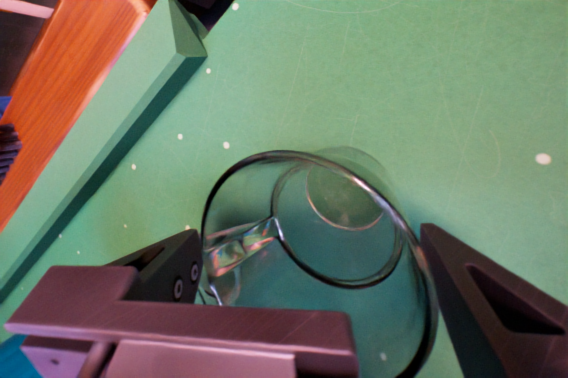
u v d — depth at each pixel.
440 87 0.151
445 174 0.150
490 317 0.071
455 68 0.148
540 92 0.132
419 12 0.156
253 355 0.056
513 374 0.061
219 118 0.224
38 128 0.290
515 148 0.136
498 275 0.079
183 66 0.210
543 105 0.131
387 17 0.164
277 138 0.199
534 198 0.133
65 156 0.265
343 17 0.177
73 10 0.259
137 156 0.272
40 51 0.289
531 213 0.133
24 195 0.307
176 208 0.246
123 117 0.224
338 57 0.178
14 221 0.317
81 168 0.252
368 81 0.169
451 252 0.088
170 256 0.098
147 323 0.065
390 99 0.163
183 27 0.208
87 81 0.247
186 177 0.241
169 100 0.246
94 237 0.306
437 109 0.152
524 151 0.135
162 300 0.089
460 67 0.147
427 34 0.154
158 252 0.106
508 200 0.137
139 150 0.270
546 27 0.131
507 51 0.138
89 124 0.246
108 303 0.071
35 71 0.294
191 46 0.212
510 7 0.137
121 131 0.231
